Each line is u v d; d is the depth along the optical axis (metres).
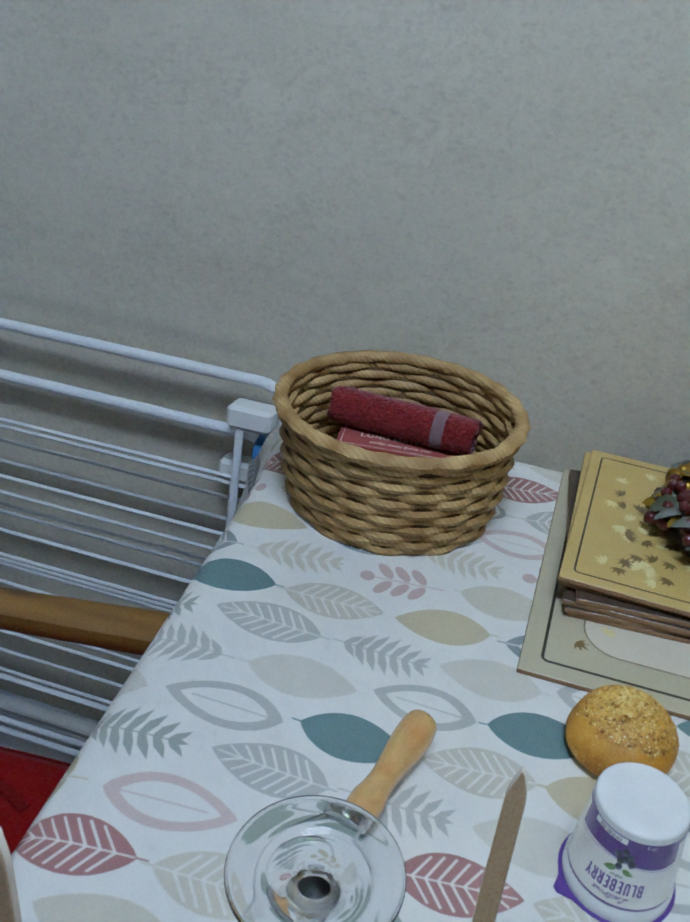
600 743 0.610
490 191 0.902
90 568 1.304
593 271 0.909
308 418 0.889
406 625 0.729
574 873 0.542
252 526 0.817
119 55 0.946
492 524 0.856
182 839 0.550
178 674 0.660
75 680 1.427
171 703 0.637
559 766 0.624
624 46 0.811
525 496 0.900
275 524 0.821
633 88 0.824
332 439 0.751
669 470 0.834
